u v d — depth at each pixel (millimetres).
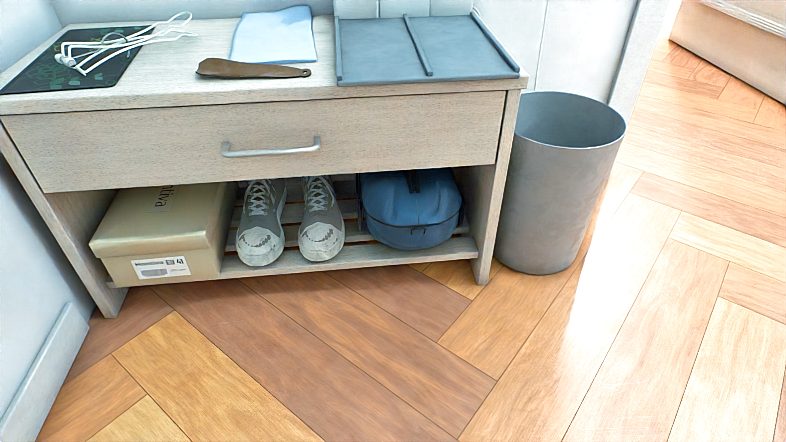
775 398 806
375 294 990
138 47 792
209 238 864
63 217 795
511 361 864
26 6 821
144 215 884
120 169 734
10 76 703
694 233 1142
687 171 1353
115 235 840
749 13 1772
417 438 753
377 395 811
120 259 857
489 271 985
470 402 801
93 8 906
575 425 770
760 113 1637
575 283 1014
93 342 896
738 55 1847
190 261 882
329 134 738
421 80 678
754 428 766
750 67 1799
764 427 767
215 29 874
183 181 761
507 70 697
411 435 757
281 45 792
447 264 1059
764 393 814
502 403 799
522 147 853
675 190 1281
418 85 695
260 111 700
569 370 849
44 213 769
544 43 1054
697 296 985
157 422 774
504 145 789
